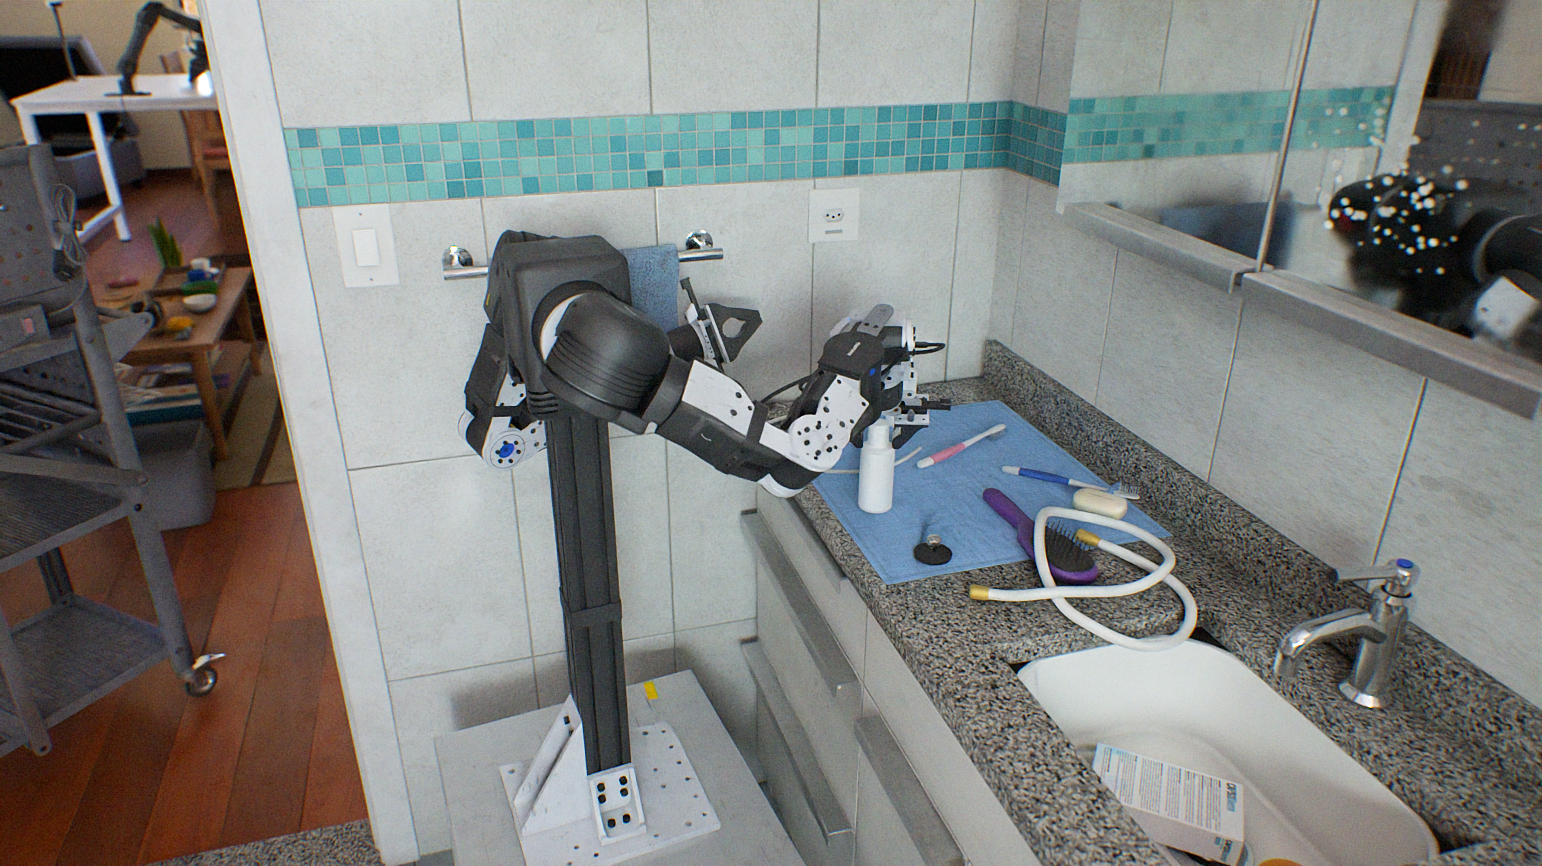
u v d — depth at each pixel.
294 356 1.478
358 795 2.055
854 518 1.358
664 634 1.875
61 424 1.956
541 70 1.429
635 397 0.980
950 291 1.759
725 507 1.802
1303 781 1.065
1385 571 0.961
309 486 1.561
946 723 1.039
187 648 2.255
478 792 1.423
